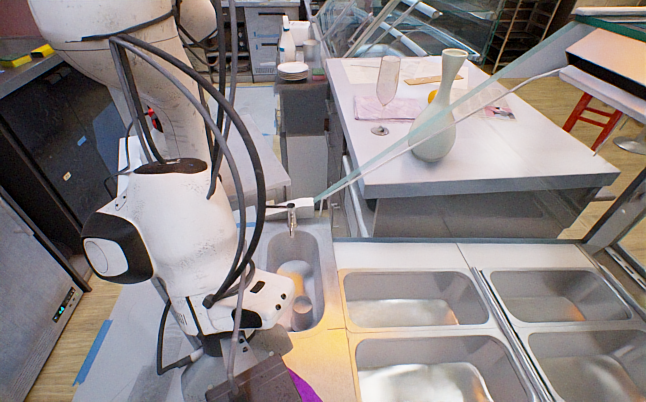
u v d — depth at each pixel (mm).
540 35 4141
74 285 1584
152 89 309
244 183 744
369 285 807
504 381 661
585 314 876
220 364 340
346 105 1095
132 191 292
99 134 1786
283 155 1849
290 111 1663
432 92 1057
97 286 1704
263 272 355
